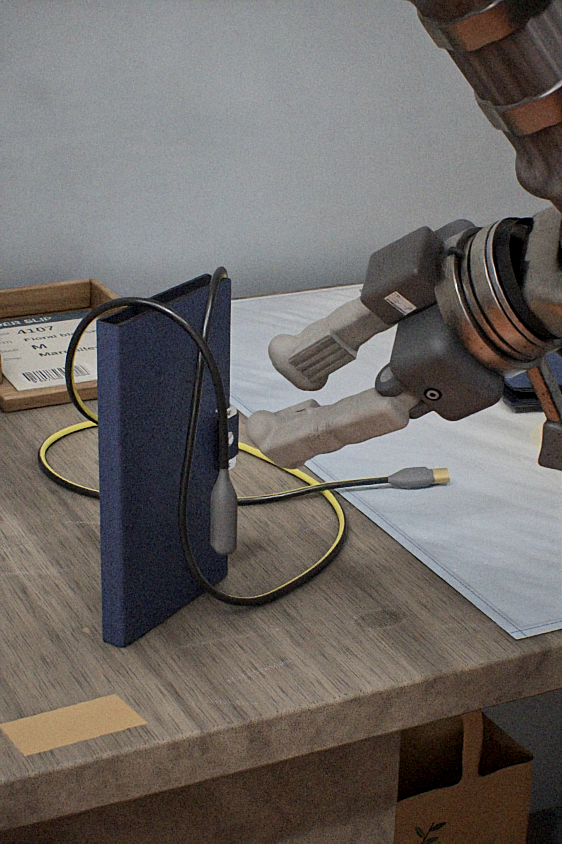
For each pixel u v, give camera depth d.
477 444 1.101
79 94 1.286
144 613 0.851
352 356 0.825
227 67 1.334
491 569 0.932
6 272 1.312
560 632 0.868
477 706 0.847
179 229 1.366
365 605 0.891
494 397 0.731
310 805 0.858
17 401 1.135
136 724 0.776
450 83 1.432
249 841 0.848
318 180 1.408
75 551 0.942
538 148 0.641
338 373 1.220
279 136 1.377
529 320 0.709
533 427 1.131
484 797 1.479
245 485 1.033
